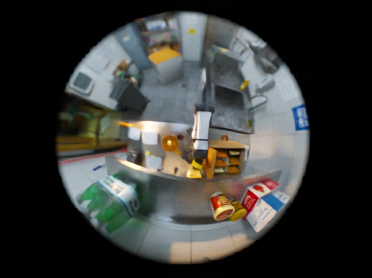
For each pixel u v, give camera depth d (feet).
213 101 2.160
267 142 1.224
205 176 2.134
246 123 2.061
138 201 0.579
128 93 2.992
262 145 1.422
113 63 2.153
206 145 0.989
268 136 1.198
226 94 2.562
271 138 1.077
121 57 2.412
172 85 5.310
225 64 2.047
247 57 1.063
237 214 0.351
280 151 0.719
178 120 5.210
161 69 3.381
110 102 3.822
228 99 2.875
